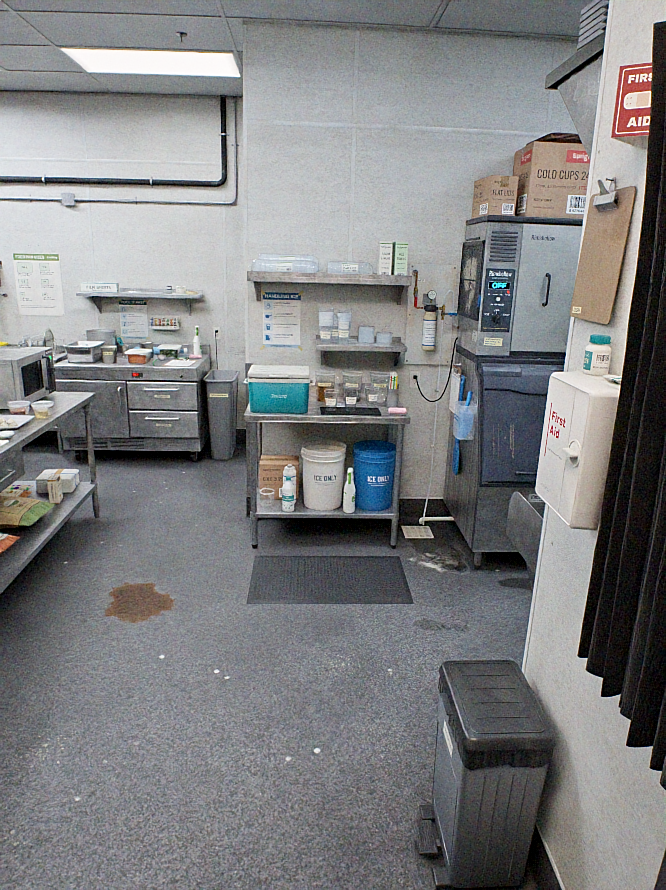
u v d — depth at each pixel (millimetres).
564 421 1395
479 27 3480
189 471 5238
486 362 3557
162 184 5322
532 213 3405
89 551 3774
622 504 1211
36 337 5690
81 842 1883
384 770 2206
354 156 3717
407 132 3694
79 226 5427
